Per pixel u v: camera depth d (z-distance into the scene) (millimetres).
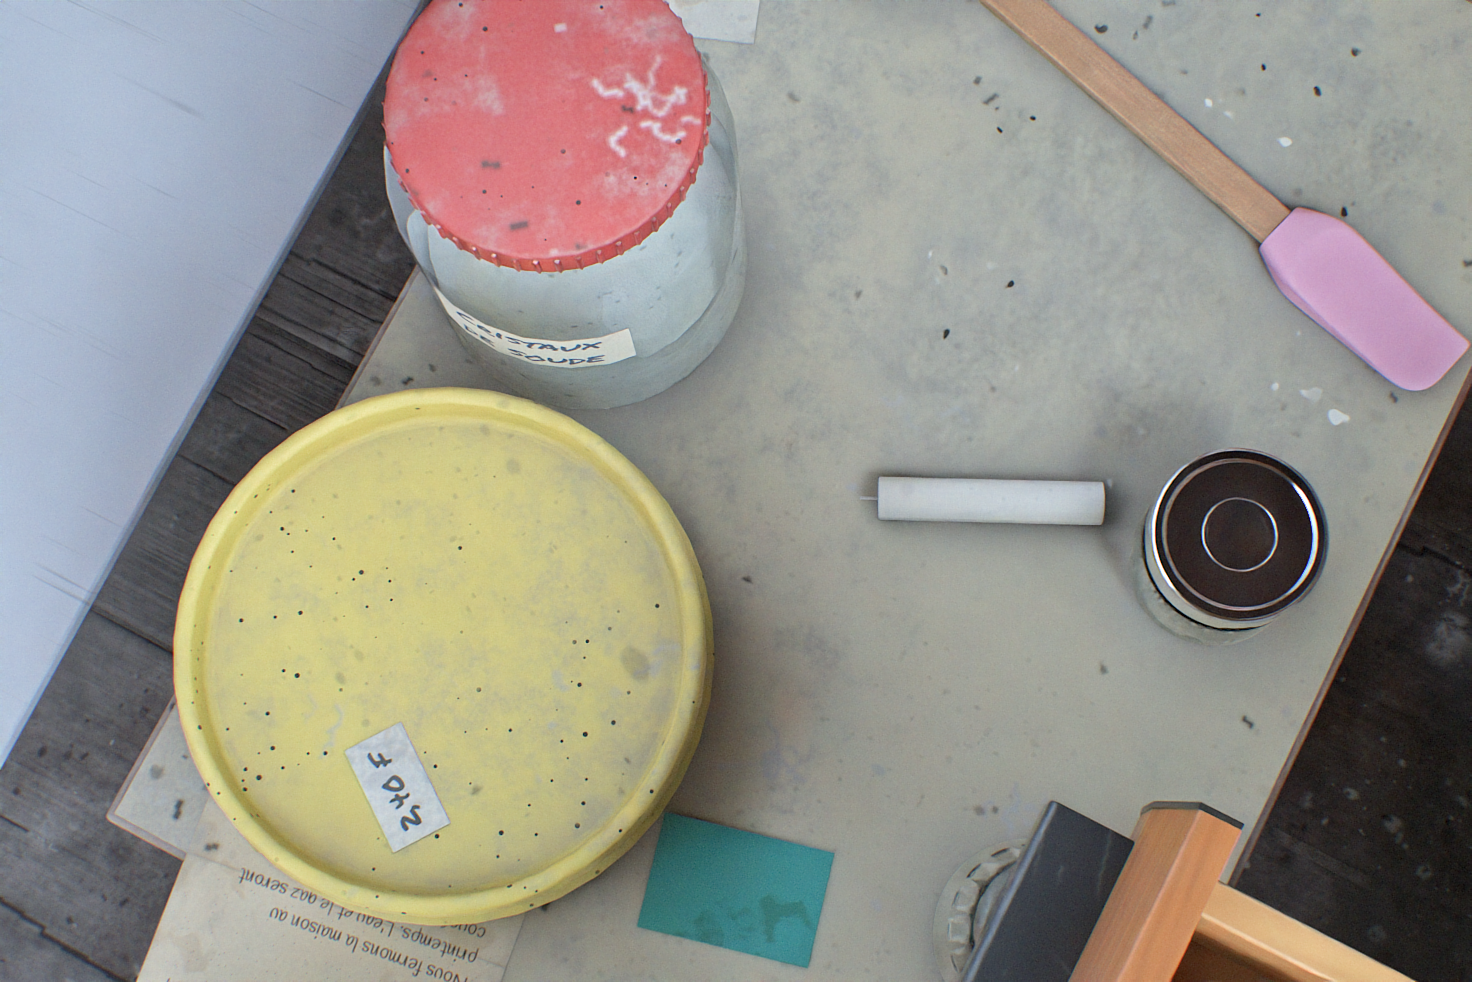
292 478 940
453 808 913
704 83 858
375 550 934
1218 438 1030
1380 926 1399
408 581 931
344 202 1505
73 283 1248
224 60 1272
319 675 924
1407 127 1057
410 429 944
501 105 853
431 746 918
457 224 845
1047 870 642
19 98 1270
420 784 914
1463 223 1048
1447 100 1060
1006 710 1008
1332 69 1064
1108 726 1006
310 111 1265
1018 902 641
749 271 1050
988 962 637
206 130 1264
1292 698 1006
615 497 937
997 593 1018
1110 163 1057
